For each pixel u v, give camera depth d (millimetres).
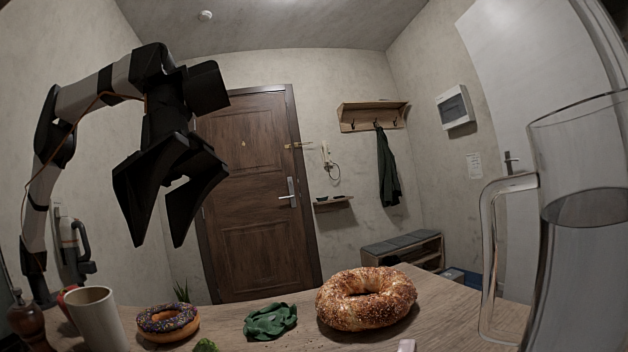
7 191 208
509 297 874
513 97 835
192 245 1716
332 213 1968
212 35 1650
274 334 233
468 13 942
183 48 1704
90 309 134
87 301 171
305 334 236
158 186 188
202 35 1612
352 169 2050
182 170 242
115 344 144
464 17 994
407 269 371
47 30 298
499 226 1194
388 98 2224
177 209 255
